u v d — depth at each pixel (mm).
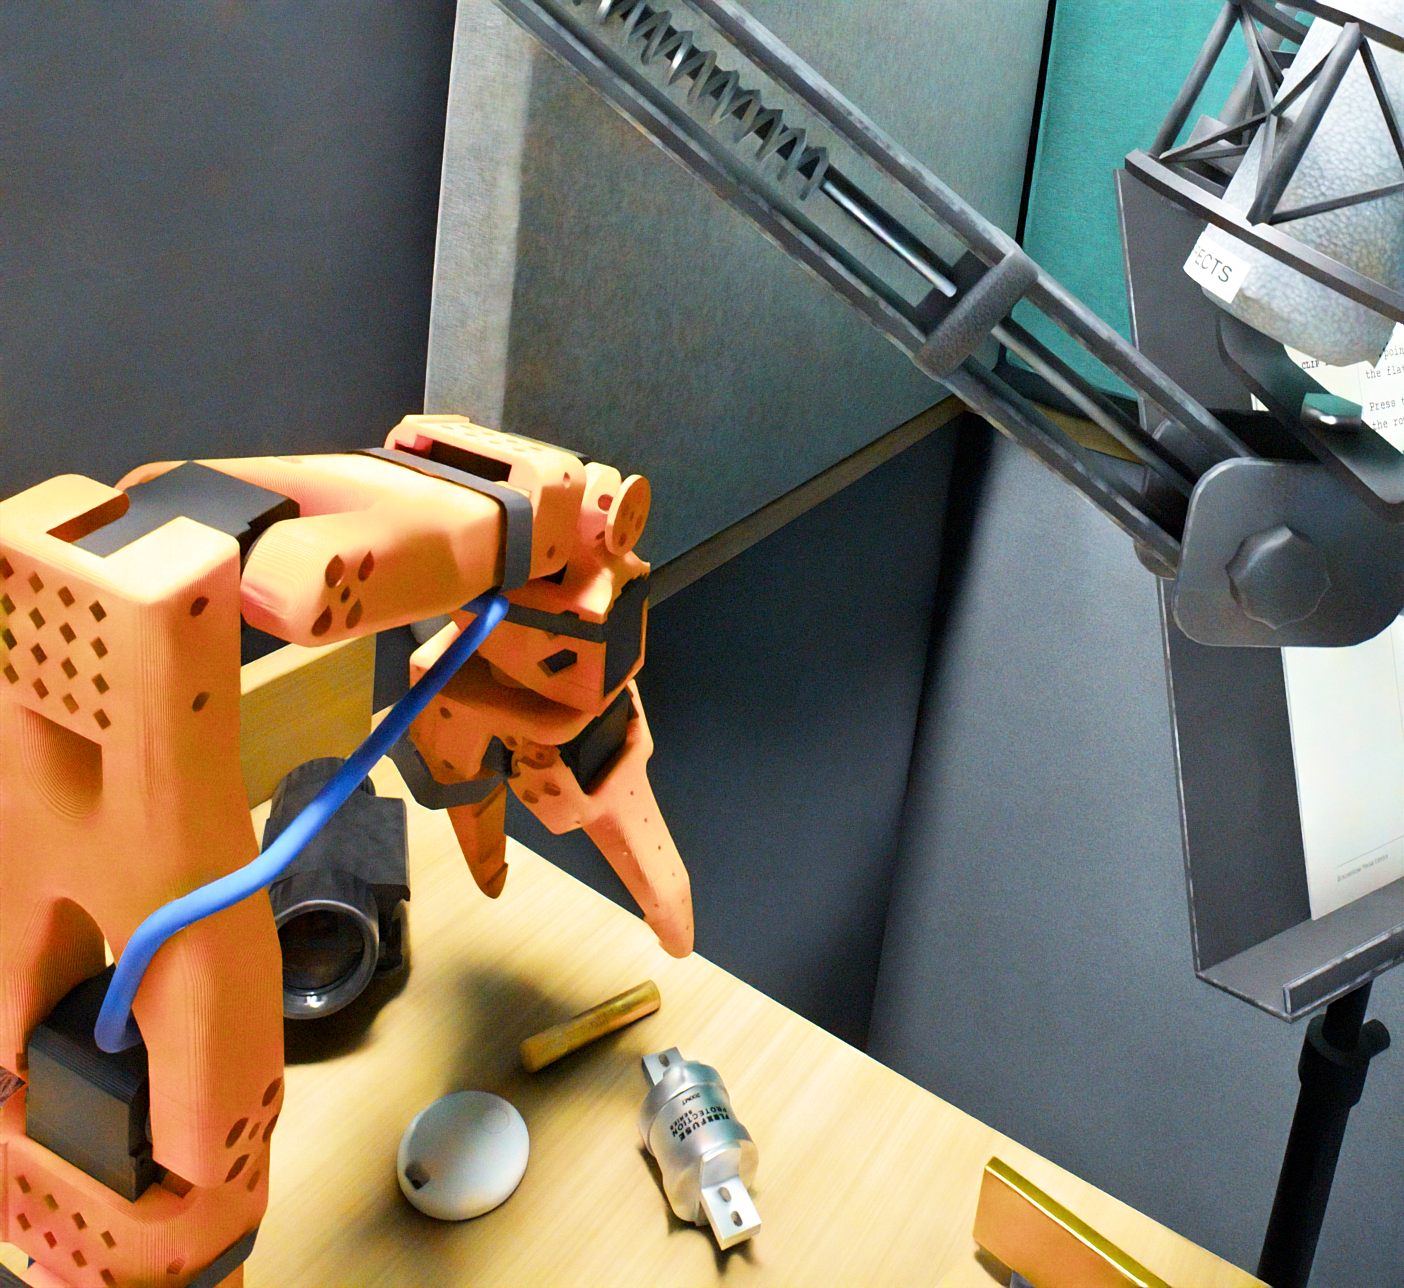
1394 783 526
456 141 553
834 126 266
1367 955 441
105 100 437
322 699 517
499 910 460
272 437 519
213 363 490
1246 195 282
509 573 313
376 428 569
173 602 215
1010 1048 1130
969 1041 1151
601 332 606
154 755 215
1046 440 276
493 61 542
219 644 227
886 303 271
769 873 956
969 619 1153
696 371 681
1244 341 342
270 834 435
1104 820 1086
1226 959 462
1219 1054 1031
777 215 267
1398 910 485
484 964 433
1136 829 1071
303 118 514
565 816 366
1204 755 481
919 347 271
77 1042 237
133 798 217
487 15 543
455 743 376
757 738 906
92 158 436
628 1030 413
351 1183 345
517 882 475
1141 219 535
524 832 682
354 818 439
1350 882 500
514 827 673
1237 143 359
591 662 365
